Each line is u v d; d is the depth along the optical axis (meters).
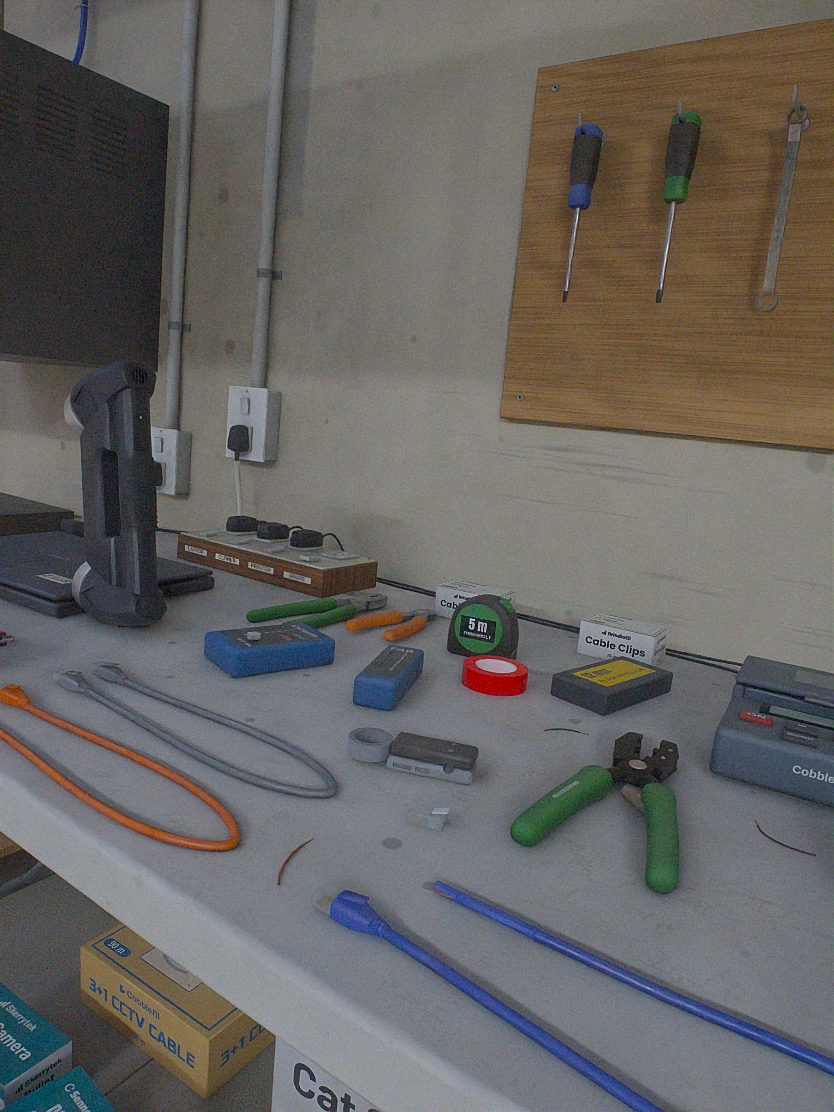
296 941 0.353
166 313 1.476
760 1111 0.282
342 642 0.824
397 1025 0.309
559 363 1.007
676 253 0.908
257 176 1.307
